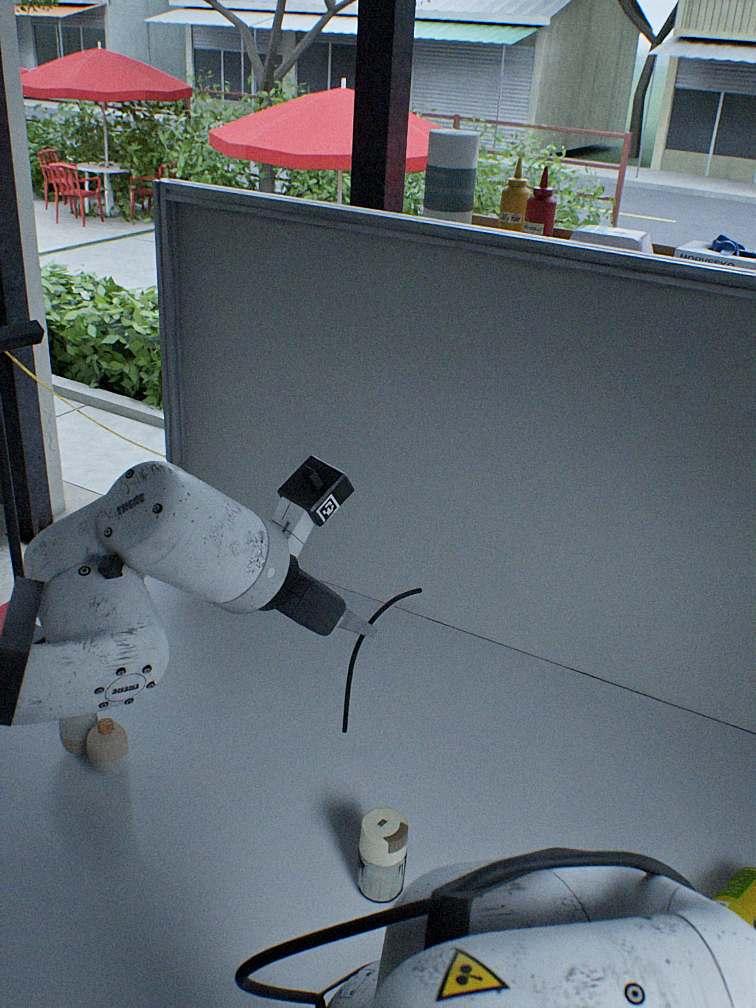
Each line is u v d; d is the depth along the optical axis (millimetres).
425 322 1490
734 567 1389
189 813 1269
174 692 1493
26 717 585
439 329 1482
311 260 1551
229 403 1758
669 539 1424
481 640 1664
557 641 1596
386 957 474
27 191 3224
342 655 1604
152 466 625
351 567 1762
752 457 1315
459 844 1246
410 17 2155
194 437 1836
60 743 1375
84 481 4062
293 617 729
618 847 1254
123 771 1332
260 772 1346
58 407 4787
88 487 4014
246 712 1460
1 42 2974
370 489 1670
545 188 1932
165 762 1353
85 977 1043
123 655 593
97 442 4430
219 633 1641
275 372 1676
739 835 1283
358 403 1613
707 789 1360
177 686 1507
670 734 1465
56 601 617
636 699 1538
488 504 1560
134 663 601
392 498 1654
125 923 1109
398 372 1550
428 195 2063
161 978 1048
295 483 739
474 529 1593
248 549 664
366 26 2140
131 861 1191
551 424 1449
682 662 1492
